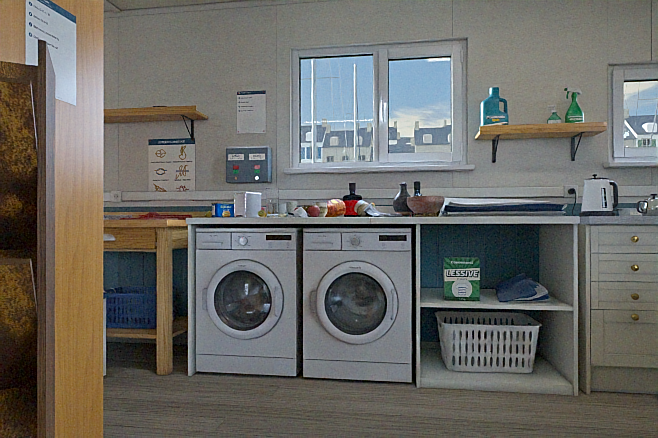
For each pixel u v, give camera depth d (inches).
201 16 131.25
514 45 118.23
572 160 115.66
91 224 63.84
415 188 116.64
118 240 106.74
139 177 133.98
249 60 129.03
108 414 84.05
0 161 35.95
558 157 116.50
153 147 133.10
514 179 118.10
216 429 77.84
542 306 93.93
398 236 98.98
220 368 105.48
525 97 117.77
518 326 98.95
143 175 133.79
